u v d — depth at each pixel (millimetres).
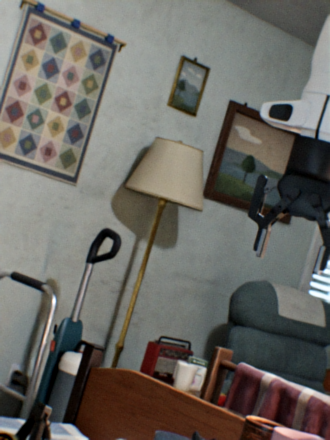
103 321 5241
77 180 4982
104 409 3114
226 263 5686
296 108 1518
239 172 5618
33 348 5012
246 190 5672
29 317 4967
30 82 4733
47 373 4560
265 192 1552
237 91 5519
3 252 4817
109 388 3118
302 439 1881
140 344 5415
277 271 5939
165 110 5248
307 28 5421
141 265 5023
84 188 5030
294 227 5961
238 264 5743
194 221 5494
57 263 5011
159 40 5149
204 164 5467
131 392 3056
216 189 5538
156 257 5379
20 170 4796
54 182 4920
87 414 3157
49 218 4938
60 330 4566
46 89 4790
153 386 3004
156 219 5022
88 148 5004
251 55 5534
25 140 4770
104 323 5247
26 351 4990
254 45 5535
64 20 4785
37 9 4679
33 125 4782
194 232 5507
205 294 5632
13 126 4719
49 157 4864
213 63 5385
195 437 1873
